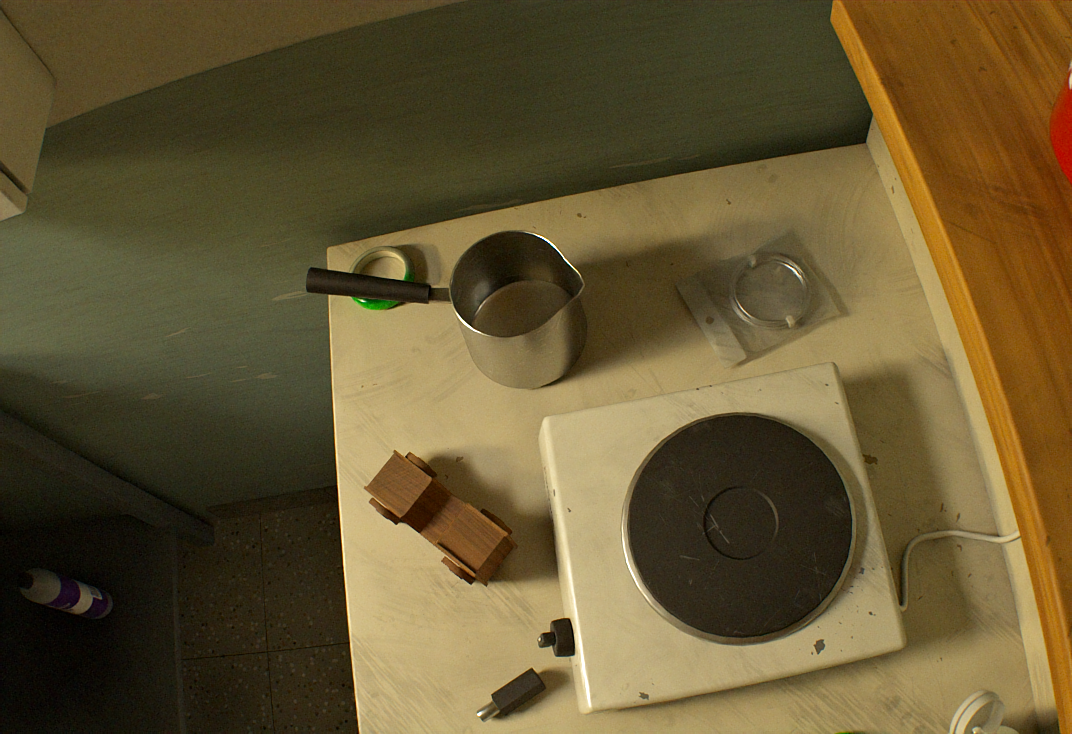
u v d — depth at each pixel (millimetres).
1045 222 294
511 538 723
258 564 1744
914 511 722
